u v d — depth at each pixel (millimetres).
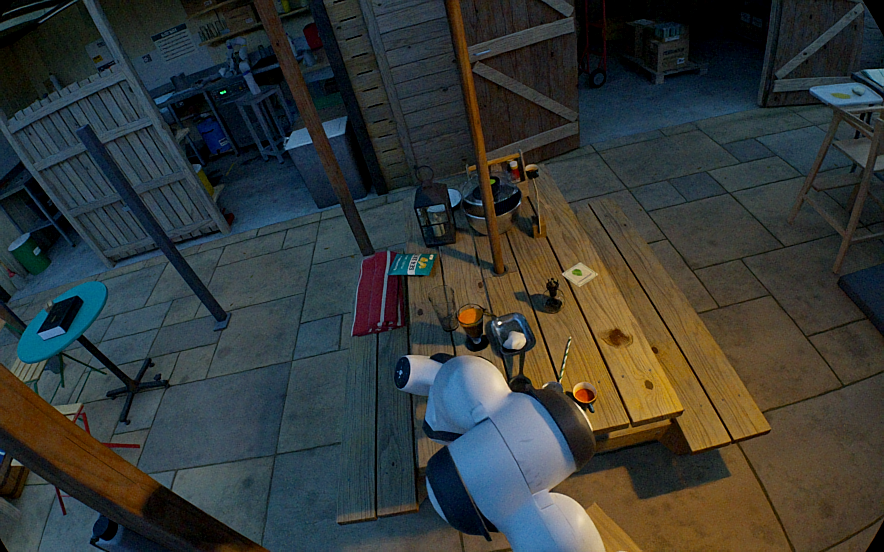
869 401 1607
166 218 3779
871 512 1299
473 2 2673
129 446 2274
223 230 3876
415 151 3534
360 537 1762
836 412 1629
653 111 3800
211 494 2048
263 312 2984
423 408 1298
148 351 2969
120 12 4535
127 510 594
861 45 2888
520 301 1519
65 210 3553
